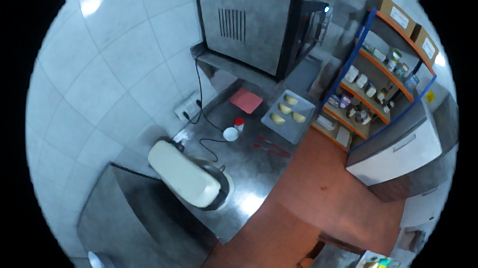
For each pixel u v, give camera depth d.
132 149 0.527
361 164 1.221
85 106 0.234
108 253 0.174
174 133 0.762
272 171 0.731
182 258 0.285
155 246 0.265
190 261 0.295
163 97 0.555
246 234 1.224
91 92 0.239
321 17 0.383
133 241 0.254
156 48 0.382
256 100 0.972
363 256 0.354
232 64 0.493
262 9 0.267
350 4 0.607
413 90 0.507
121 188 0.359
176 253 0.292
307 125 0.875
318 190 1.442
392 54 0.572
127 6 0.179
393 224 0.844
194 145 0.809
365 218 1.119
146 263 0.216
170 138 0.753
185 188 0.370
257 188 0.687
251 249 1.125
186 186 0.373
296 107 0.947
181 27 0.405
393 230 0.767
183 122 0.782
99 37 0.168
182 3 0.326
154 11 0.271
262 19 0.294
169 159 0.413
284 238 1.177
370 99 0.973
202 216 0.607
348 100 1.271
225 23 0.375
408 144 0.519
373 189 1.232
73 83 0.155
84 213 0.235
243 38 0.389
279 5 0.232
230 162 0.760
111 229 0.252
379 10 0.320
